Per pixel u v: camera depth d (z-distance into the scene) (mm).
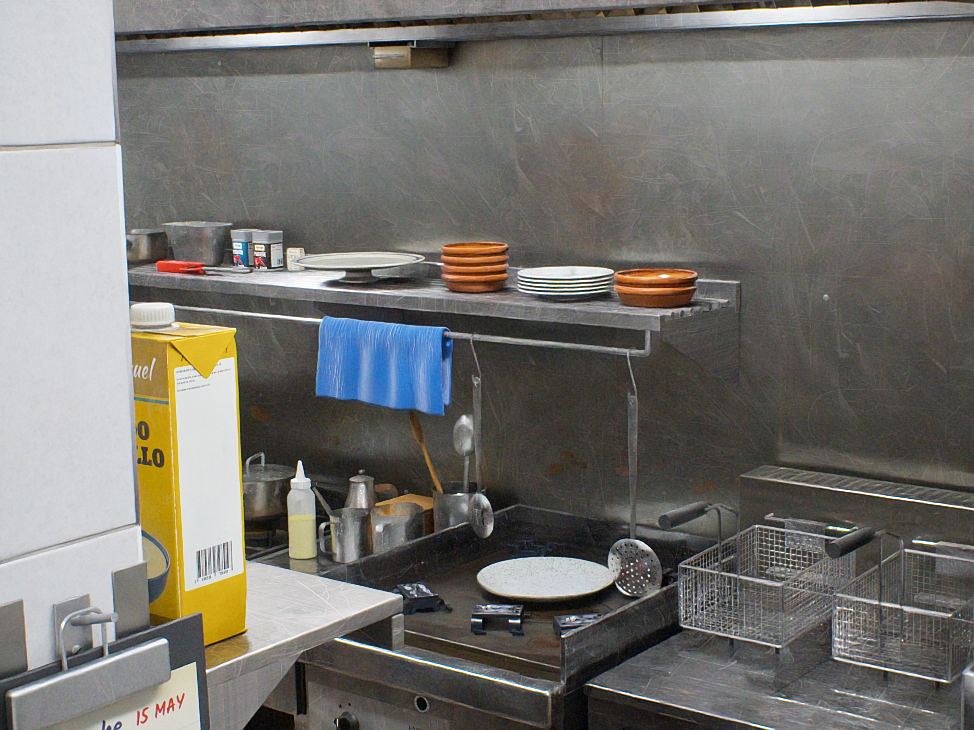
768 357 3166
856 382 3060
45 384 811
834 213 3039
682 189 3229
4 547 801
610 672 2770
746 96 3115
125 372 851
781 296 3130
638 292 3043
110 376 844
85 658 835
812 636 2925
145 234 4007
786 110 3069
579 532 3485
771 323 3151
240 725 1035
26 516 809
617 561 3094
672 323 2993
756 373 3187
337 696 3025
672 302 3054
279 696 3117
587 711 2787
